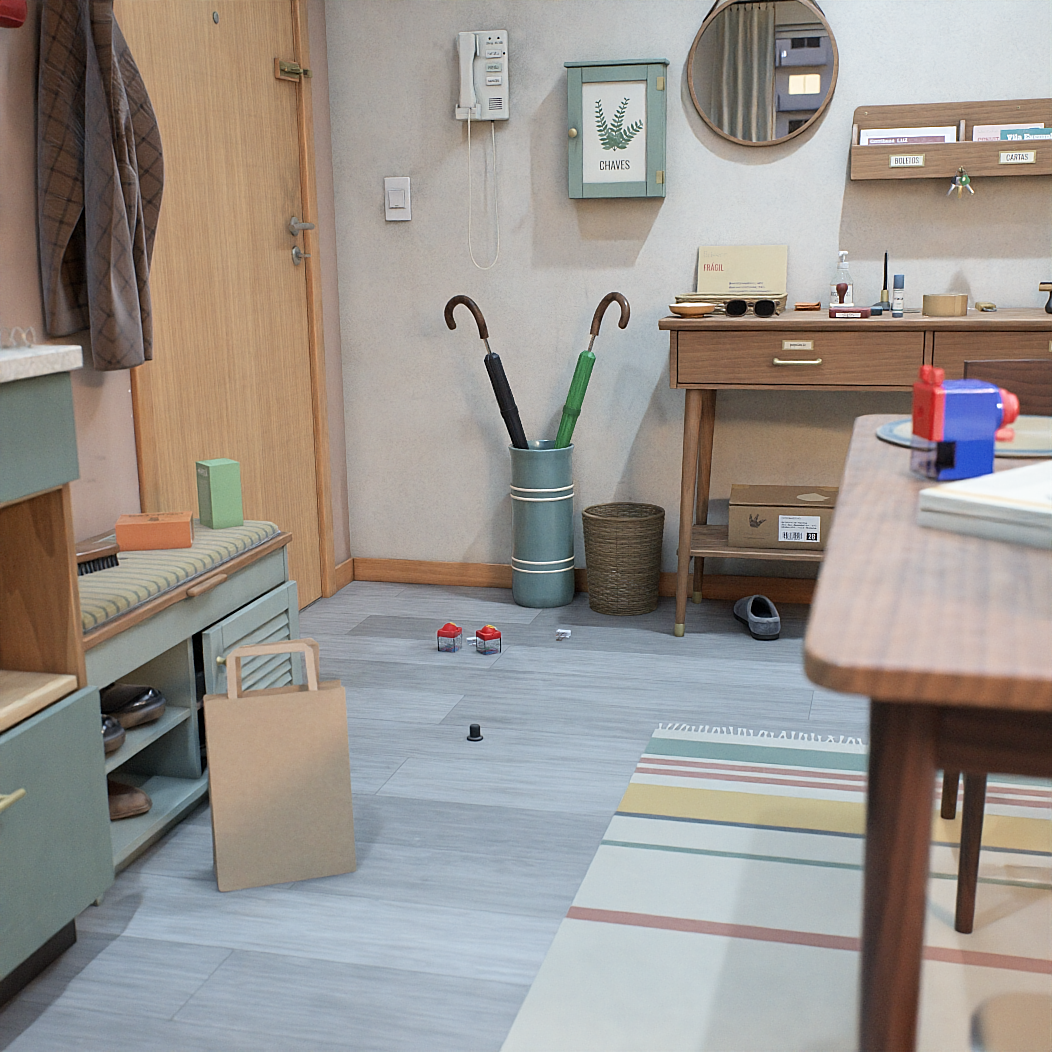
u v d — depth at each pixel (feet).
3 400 5.725
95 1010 6.199
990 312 11.017
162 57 9.791
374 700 10.135
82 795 6.407
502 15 12.071
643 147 11.796
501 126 12.278
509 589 13.129
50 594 6.399
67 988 6.382
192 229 10.290
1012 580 3.631
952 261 11.574
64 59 8.291
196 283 10.379
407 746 9.234
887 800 3.192
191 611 7.967
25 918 6.022
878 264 11.726
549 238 12.383
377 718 9.766
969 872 6.636
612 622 11.997
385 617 12.265
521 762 8.928
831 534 4.199
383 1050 5.857
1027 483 4.358
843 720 9.582
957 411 4.910
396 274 12.813
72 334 8.838
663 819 8.018
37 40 8.379
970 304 11.611
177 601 7.721
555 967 6.454
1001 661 2.977
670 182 12.013
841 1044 5.827
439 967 6.496
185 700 8.158
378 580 13.482
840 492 4.835
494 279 12.590
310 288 12.320
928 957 6.495
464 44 12.010
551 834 7.876
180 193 10.101
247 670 8.588
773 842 7.703
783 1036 5.888
